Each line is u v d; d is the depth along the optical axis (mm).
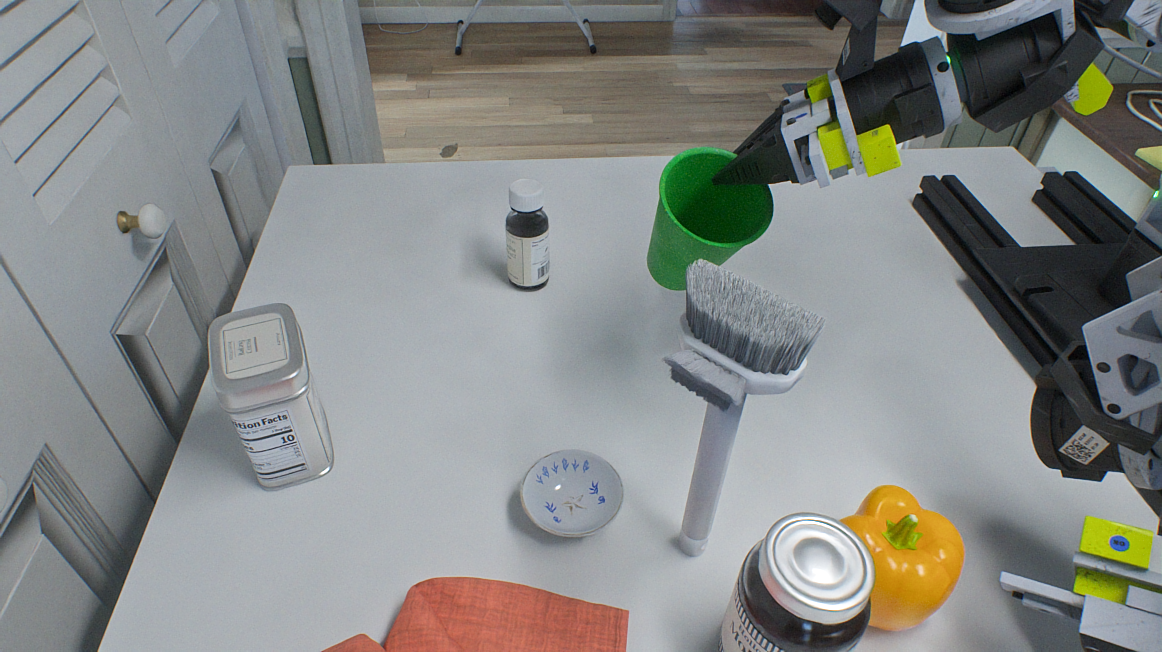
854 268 780
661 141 2775
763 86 3164
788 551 391
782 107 534
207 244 906
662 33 3600
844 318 719
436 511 545
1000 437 610
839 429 613
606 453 589
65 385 613
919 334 704
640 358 671
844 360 675
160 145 796
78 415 630
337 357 663
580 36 3547
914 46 461
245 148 1054
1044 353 666
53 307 602
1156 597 365
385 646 453
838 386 650
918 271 778
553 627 471
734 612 423
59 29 644
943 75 448
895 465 586
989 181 921
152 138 779
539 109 2953
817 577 380
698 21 3735
